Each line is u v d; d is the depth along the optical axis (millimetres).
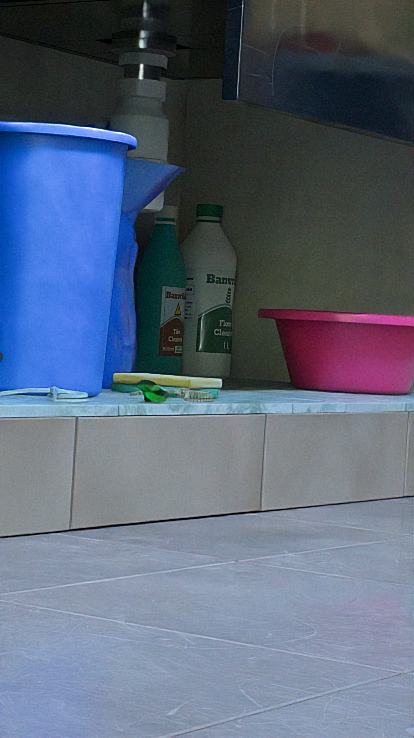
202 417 1710
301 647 1057
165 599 1206
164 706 872
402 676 985
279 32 1755
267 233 2589
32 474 1504
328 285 2531
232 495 1762
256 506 1801
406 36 1972
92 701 874
